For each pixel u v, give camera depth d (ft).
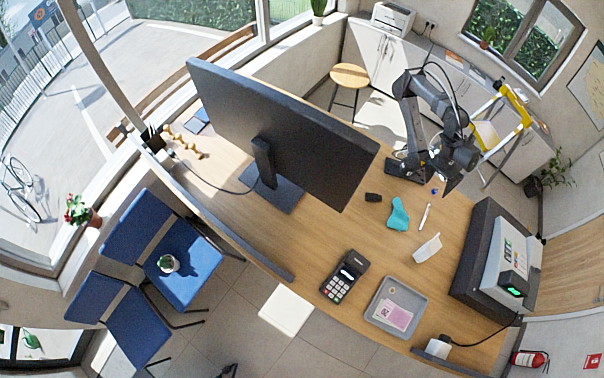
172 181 2.066
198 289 3.362
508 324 1.486
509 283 1.339
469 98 5.559
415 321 1.884
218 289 4.723
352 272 2.076
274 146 1.798
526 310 1.323
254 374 3.806
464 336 1.752
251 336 4.259
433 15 5.186
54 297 1.770
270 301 4.676
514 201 6.004
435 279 2.111
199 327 4.240
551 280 3.571
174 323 4.200
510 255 1.650
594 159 2.808
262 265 2.176
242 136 2.042
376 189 2.609
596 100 2.033
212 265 3.562
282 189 2.522
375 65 7.028
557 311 2.610
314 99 7.584
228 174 2.638
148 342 2.738
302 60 5.853
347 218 2.437
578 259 2.656
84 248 2.433
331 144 1.311
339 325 4.450
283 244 2.286
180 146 2.815
